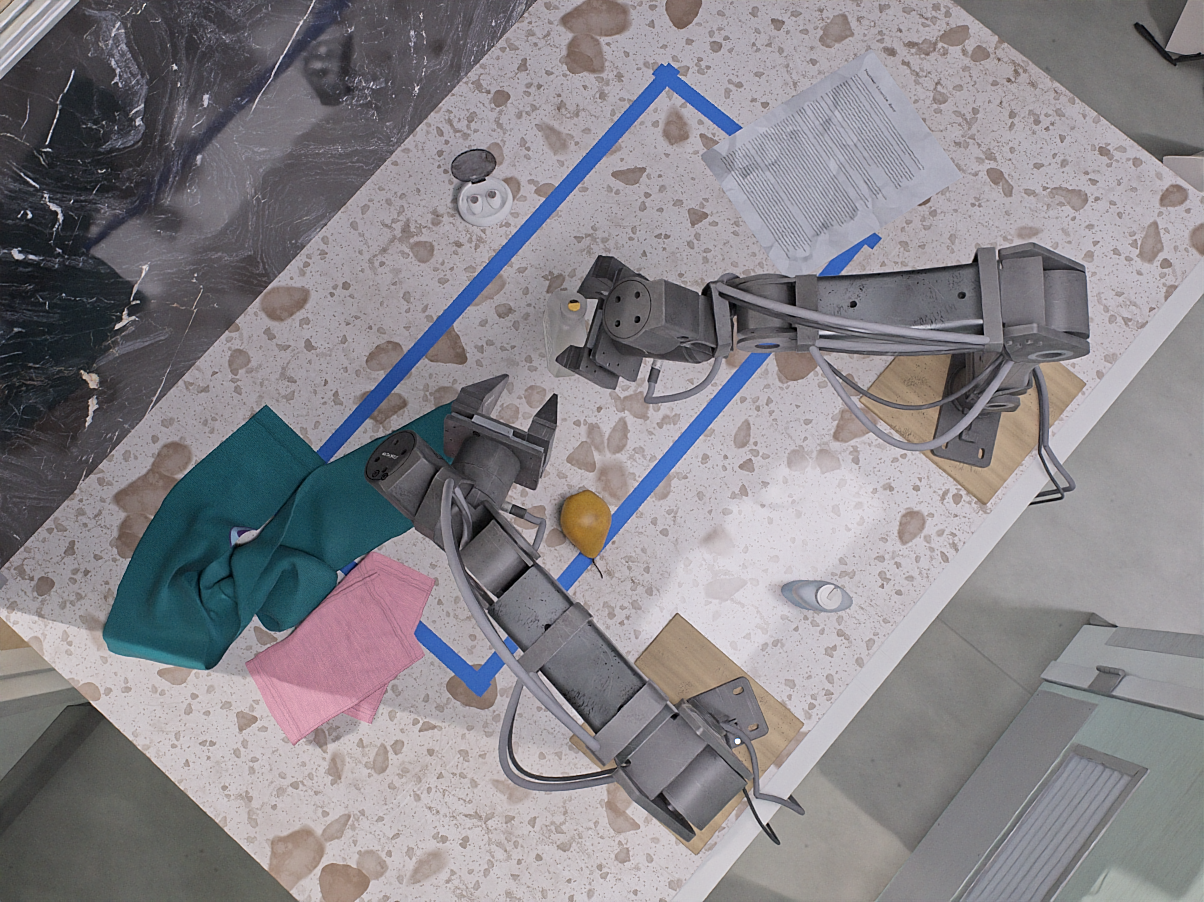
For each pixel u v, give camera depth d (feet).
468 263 4.223
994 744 6.668
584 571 4.050
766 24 4.352
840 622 4.016
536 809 3.931
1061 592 6.794
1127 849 4.667
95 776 6.688
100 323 3.441
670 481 4.095
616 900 3.884
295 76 3.355
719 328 2.964
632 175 4.268
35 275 3.009
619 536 4.068
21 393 3.360
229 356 4.179
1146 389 6.972
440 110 4.313
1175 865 4.312
